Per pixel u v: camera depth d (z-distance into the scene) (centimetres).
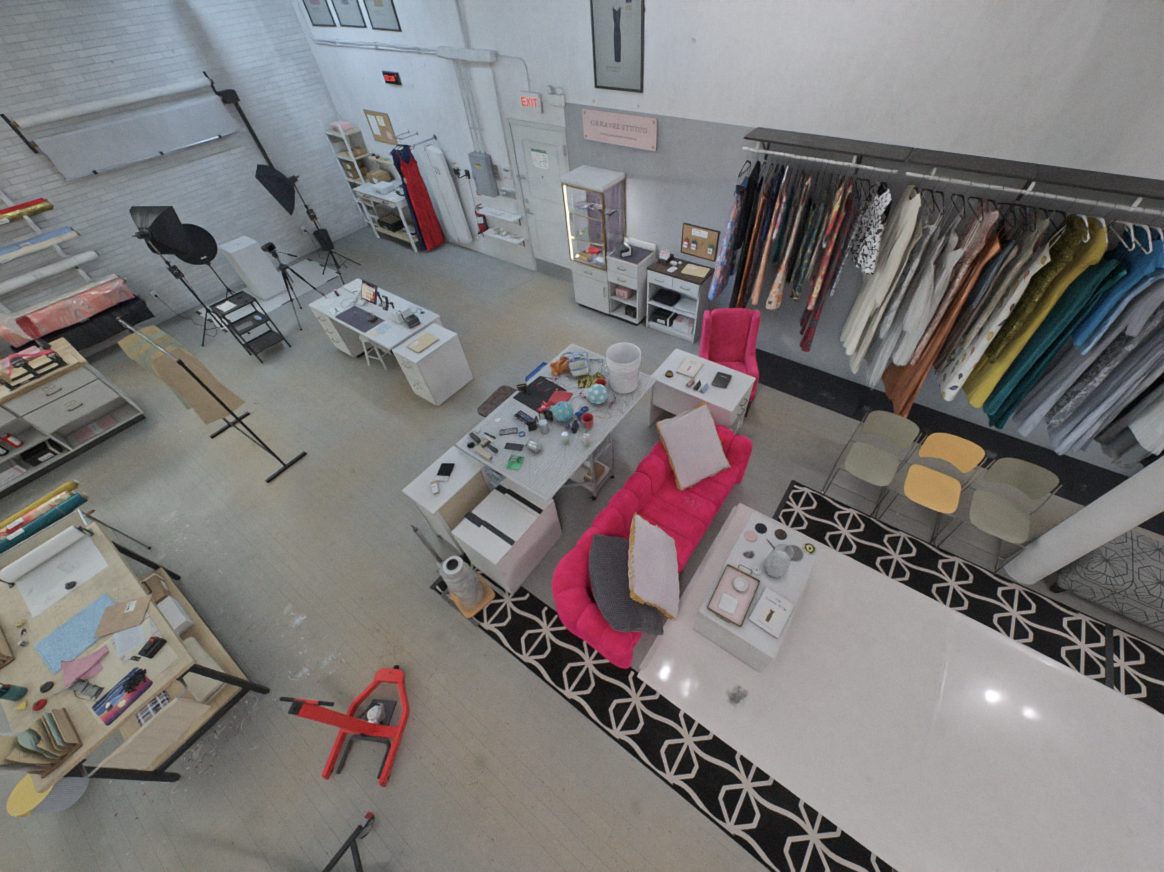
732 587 333.3
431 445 499.3
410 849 279.5
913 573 376.8
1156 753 291.4
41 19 502.9
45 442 501.1
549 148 566.7
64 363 474.5
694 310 565.6
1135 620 332.2
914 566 380.7
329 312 551.2
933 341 402.0
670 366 452.8
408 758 310.5
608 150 521.7
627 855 272.7
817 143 380.5
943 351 411.3
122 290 618.6
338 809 294.2
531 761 305.8
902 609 358.4
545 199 625.0
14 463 482.4
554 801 291.3
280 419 539.1
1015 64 305.4
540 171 598.5
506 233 706.3
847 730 308.0
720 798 287.6
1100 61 284.7
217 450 511.0
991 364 396.1
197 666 285.6
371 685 334.3
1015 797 280.9
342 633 368.8
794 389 527.1
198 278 709.8
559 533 408.7
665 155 486.5
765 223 425.7
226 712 318.6
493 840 280.3
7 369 476.9
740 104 414.7
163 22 574.4
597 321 637.6
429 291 714.4
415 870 273.2
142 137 590.5
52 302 584.1
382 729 315.3
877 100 358.0
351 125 755.5
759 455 466.8
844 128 381.7
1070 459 443.2
